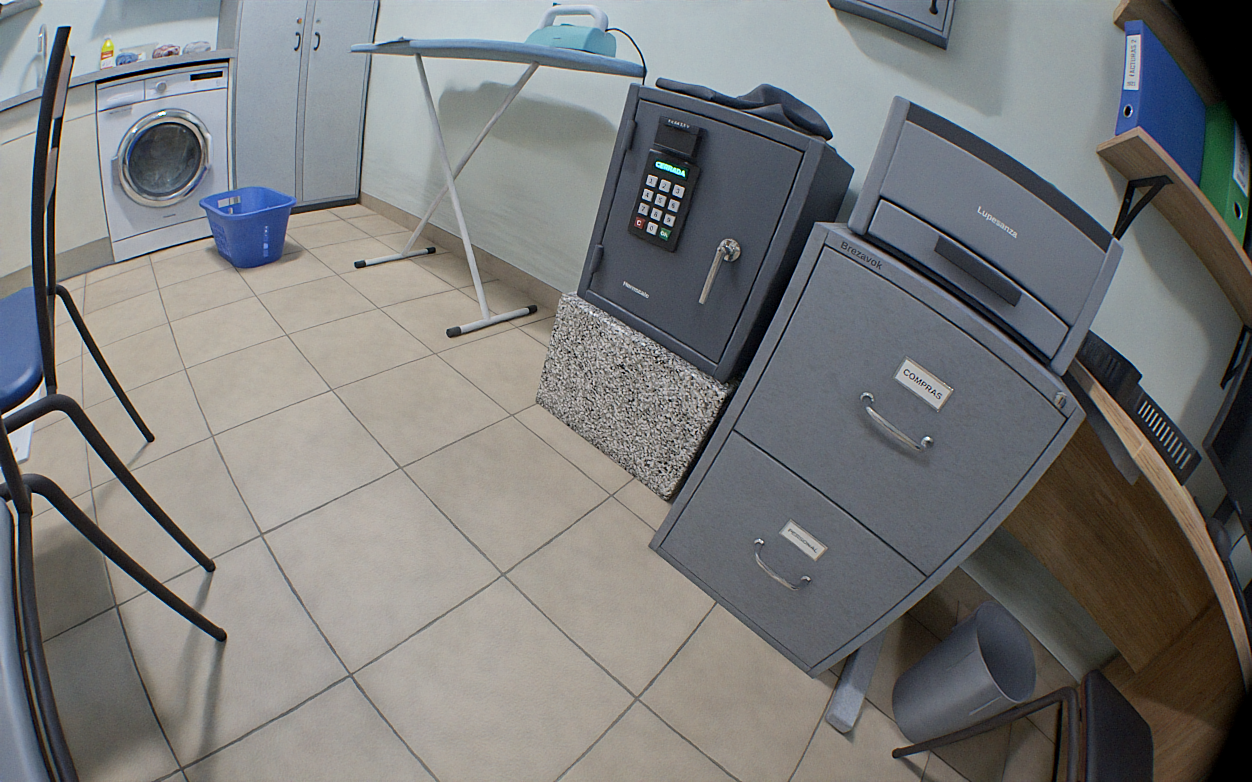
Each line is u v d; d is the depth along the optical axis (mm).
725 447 738
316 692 604
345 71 1818
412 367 1285
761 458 695
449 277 1783
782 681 731
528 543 909
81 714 424
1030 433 365
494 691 669
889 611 587
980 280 400
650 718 663
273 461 937
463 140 1689
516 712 647
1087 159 362
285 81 1651
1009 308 392
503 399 1245
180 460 875
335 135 2025
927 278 494
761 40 825
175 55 1138
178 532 614
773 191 665
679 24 943
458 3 1389
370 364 1262
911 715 615
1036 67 357
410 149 1938
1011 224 350
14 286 1175
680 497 843
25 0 511
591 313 1016
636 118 780
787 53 800
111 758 397
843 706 650
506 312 1629
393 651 689
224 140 1582
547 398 1218
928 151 401
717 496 782
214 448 924
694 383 894
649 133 776
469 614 769
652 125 764
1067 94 325
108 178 1275
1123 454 234
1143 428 254
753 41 840
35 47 804
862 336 516
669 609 837
